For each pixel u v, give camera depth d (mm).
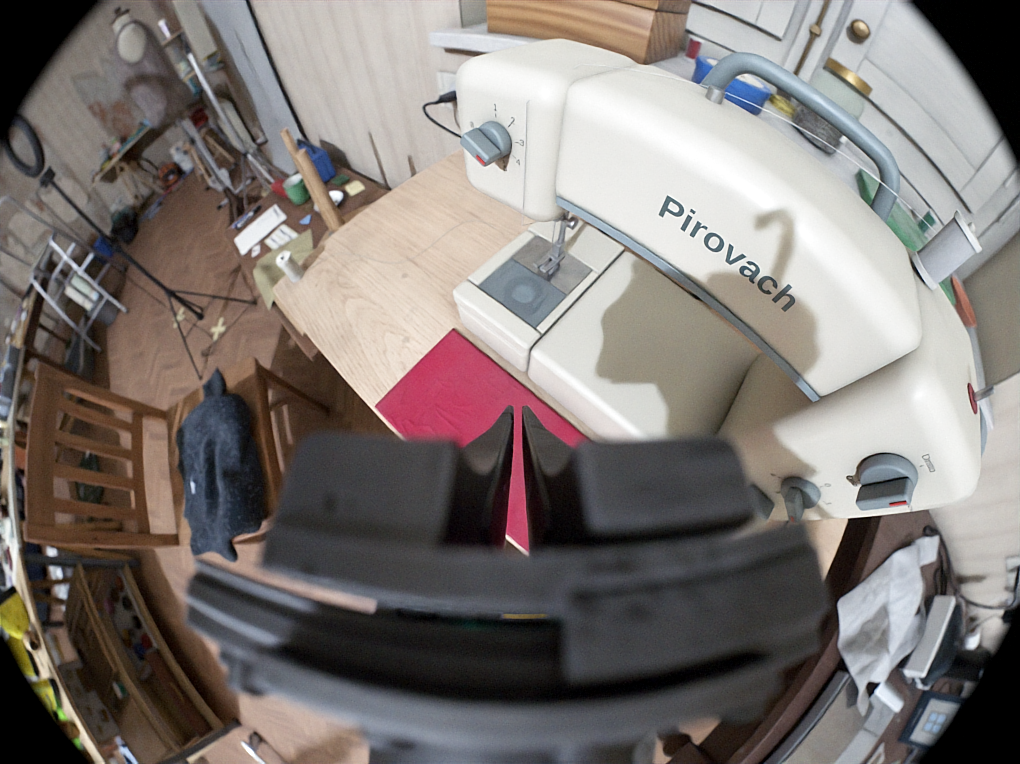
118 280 1558
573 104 120
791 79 79
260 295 1331
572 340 296
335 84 656
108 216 1651
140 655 554
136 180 1746
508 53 128
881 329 80
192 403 663
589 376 284
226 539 461
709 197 111
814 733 140
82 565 491
